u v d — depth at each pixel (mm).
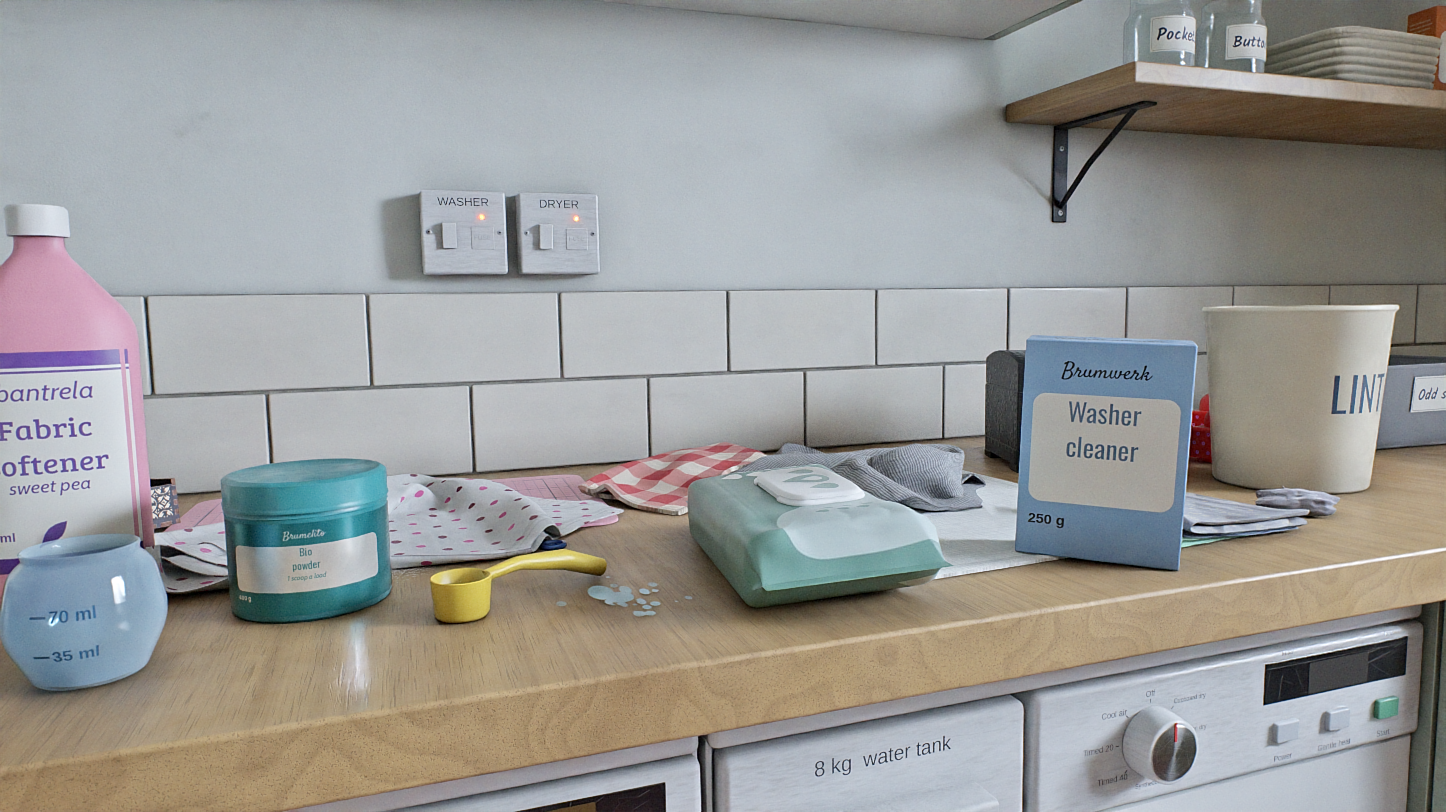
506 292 1016
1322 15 1398
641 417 1077
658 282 1079
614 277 1061
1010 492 861
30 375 541
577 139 1033
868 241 1169
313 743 408
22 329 539
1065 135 1252
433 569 645
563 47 1019
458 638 508
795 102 1118
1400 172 1485
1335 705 699
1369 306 811
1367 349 820
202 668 470
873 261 1174
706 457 938
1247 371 858
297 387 949
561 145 1027
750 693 480
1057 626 545
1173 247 1339
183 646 502
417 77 970
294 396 948
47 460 548
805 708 492
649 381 1078
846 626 517
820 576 523
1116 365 608
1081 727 615
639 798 510
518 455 1032
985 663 530
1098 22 1259
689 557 665
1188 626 581
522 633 514
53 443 549
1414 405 1082
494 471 1029
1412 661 725
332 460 611
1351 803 724
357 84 951
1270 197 1394
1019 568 625
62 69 864
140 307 894
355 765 415
